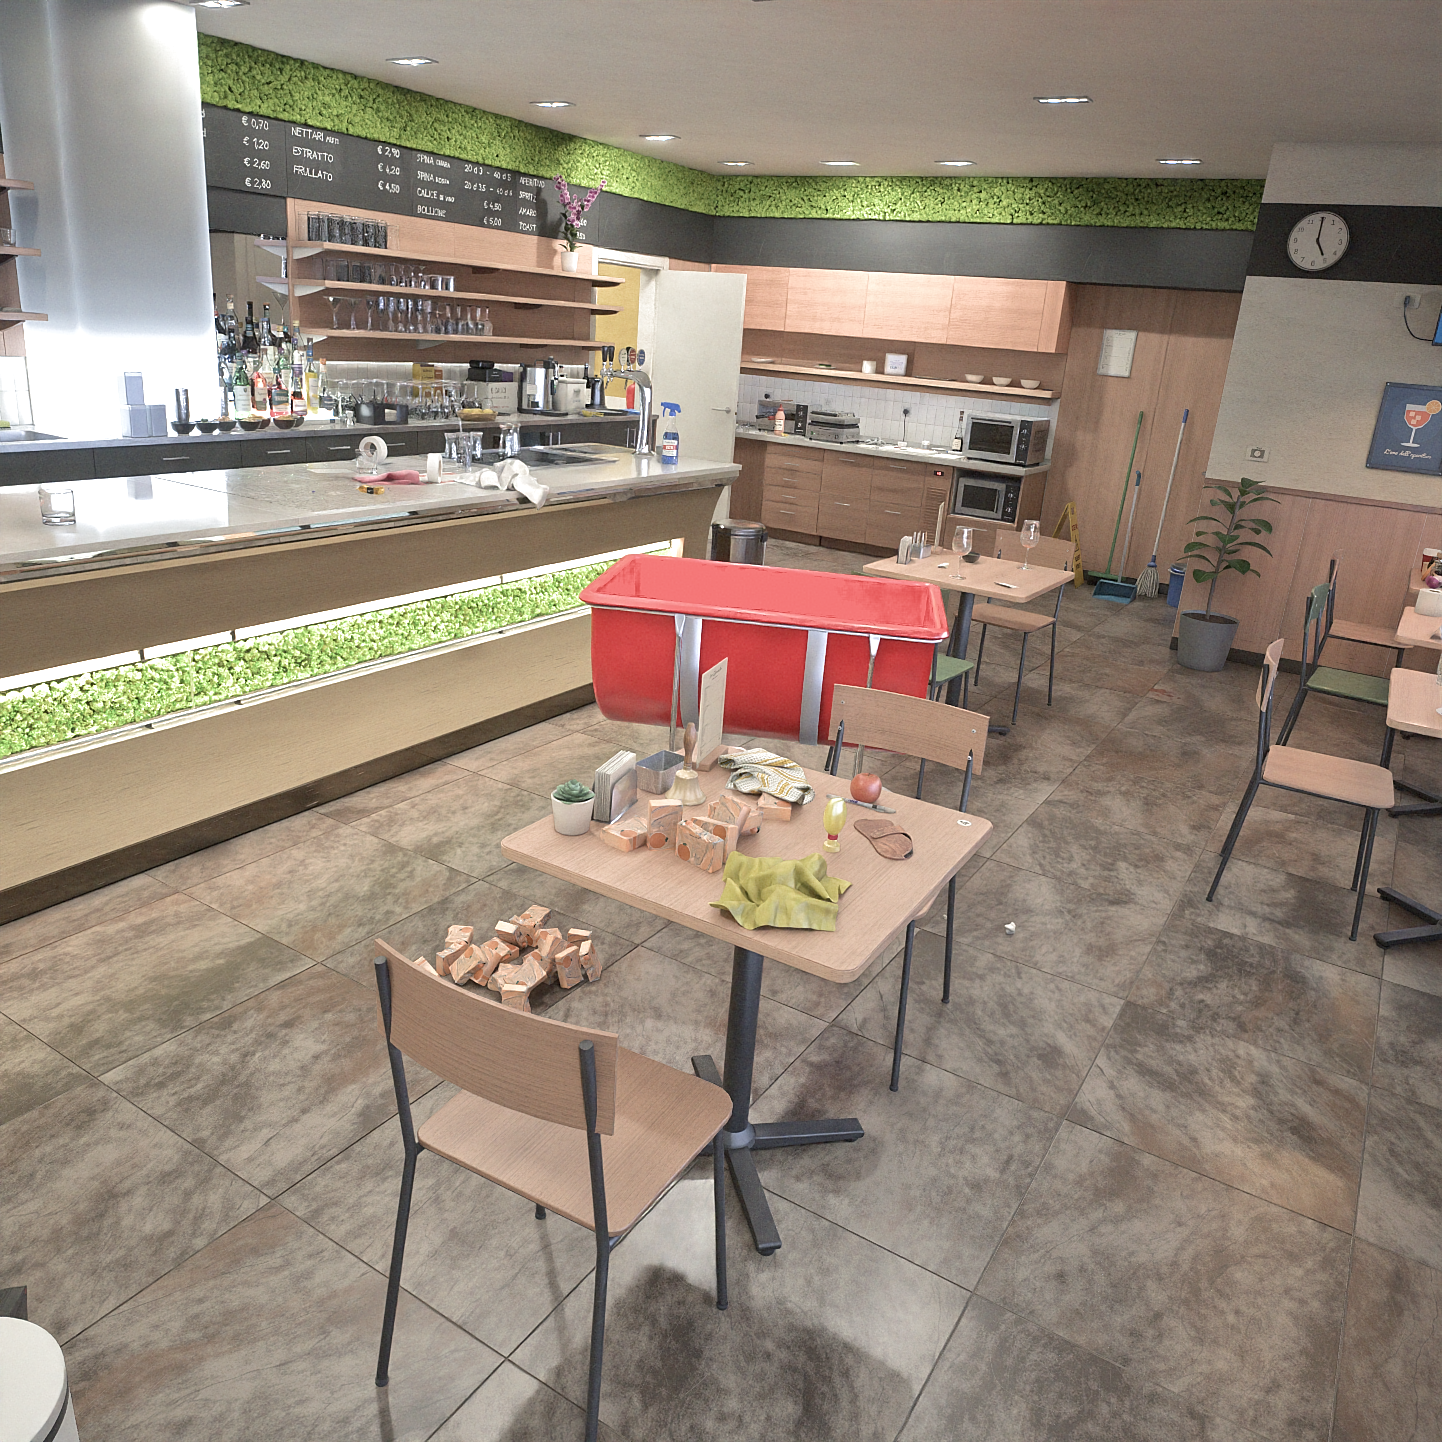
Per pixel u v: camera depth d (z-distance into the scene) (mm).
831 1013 2874
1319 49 4113
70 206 4558
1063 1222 2239
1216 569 6269
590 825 2089
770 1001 2905
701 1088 1858
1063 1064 2739
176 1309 1892
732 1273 2058
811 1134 2373
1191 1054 2817
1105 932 3383
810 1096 2555
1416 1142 2550
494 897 3310
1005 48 4479
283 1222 2090
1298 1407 1871
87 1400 1722
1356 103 4880
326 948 2983
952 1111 2541
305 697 3788
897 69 4980
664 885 1889
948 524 8435
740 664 3235
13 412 4983
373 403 5996
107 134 4613
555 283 7749
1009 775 4566
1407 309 5730
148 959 2870
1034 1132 2492
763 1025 2803
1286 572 6323
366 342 6518
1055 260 7846
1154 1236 2220
